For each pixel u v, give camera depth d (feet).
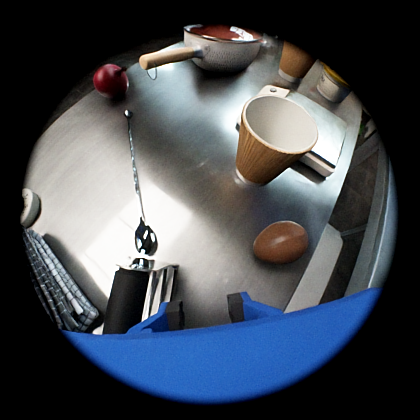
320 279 2.563
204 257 0.804
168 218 0.853
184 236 0.829
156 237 0.818
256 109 0.735
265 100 0.706
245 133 0.639
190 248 0.813
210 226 0.856
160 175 0.928
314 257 2.674
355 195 4.134
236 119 1.066
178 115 1.082
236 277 0.786
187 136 1.029
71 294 0.622
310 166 0.995
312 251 0.853
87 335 0.211
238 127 1.084
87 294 0.706
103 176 0.901
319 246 2.742
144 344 0.195
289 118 0.752
